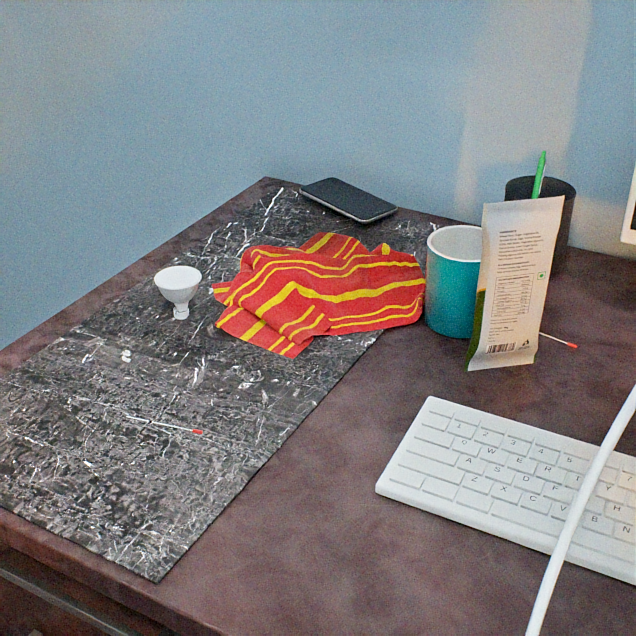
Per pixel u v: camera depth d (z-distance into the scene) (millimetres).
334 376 862
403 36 1086
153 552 670
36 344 914
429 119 1122
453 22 1046
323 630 612
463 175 1136
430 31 1065
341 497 723
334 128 1200
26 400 830
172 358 889
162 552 670
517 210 777
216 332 929
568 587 643
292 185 1259
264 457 761
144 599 642
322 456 766
